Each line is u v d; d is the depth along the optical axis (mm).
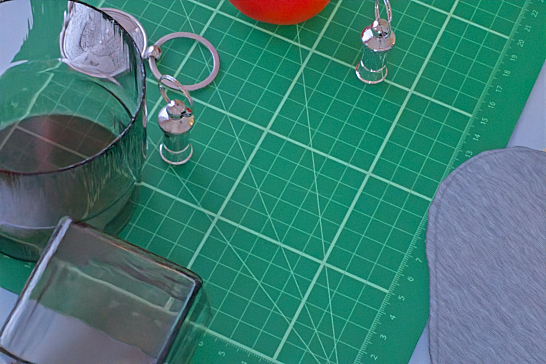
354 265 590
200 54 643
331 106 632
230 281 582
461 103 637
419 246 596
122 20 646
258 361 564
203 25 652
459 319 578
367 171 615
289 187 608
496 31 660
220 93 632
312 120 627
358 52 649
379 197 608
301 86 637
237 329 571
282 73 640
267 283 583
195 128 621
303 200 605
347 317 576
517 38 659
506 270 592
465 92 640
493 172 610
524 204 602
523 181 607
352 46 650
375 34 611
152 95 629
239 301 577
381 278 587
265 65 642
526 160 613
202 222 596
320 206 604
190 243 590
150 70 636
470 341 573
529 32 661
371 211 604
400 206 606
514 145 629
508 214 599
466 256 592
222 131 621
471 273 589
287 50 647
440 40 655
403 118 631
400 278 588
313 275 586
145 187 604
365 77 635
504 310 583
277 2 620
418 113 633
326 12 660
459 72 646
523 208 601
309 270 587
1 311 572
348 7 662
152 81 633
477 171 611
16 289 574
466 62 649
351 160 617
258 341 568
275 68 641
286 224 598
